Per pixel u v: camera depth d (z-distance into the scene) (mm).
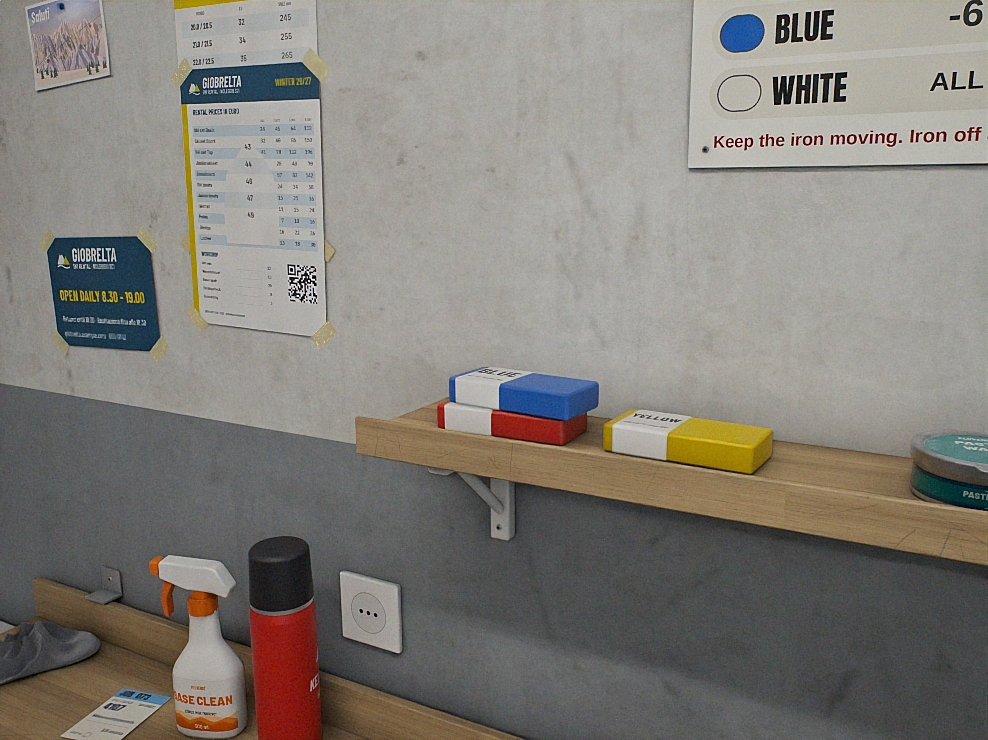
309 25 905
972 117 631
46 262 1192
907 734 737
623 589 845
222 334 1051
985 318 654
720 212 736
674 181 750
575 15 766
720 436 671
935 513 550
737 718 811
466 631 950
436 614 966
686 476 627
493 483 876
